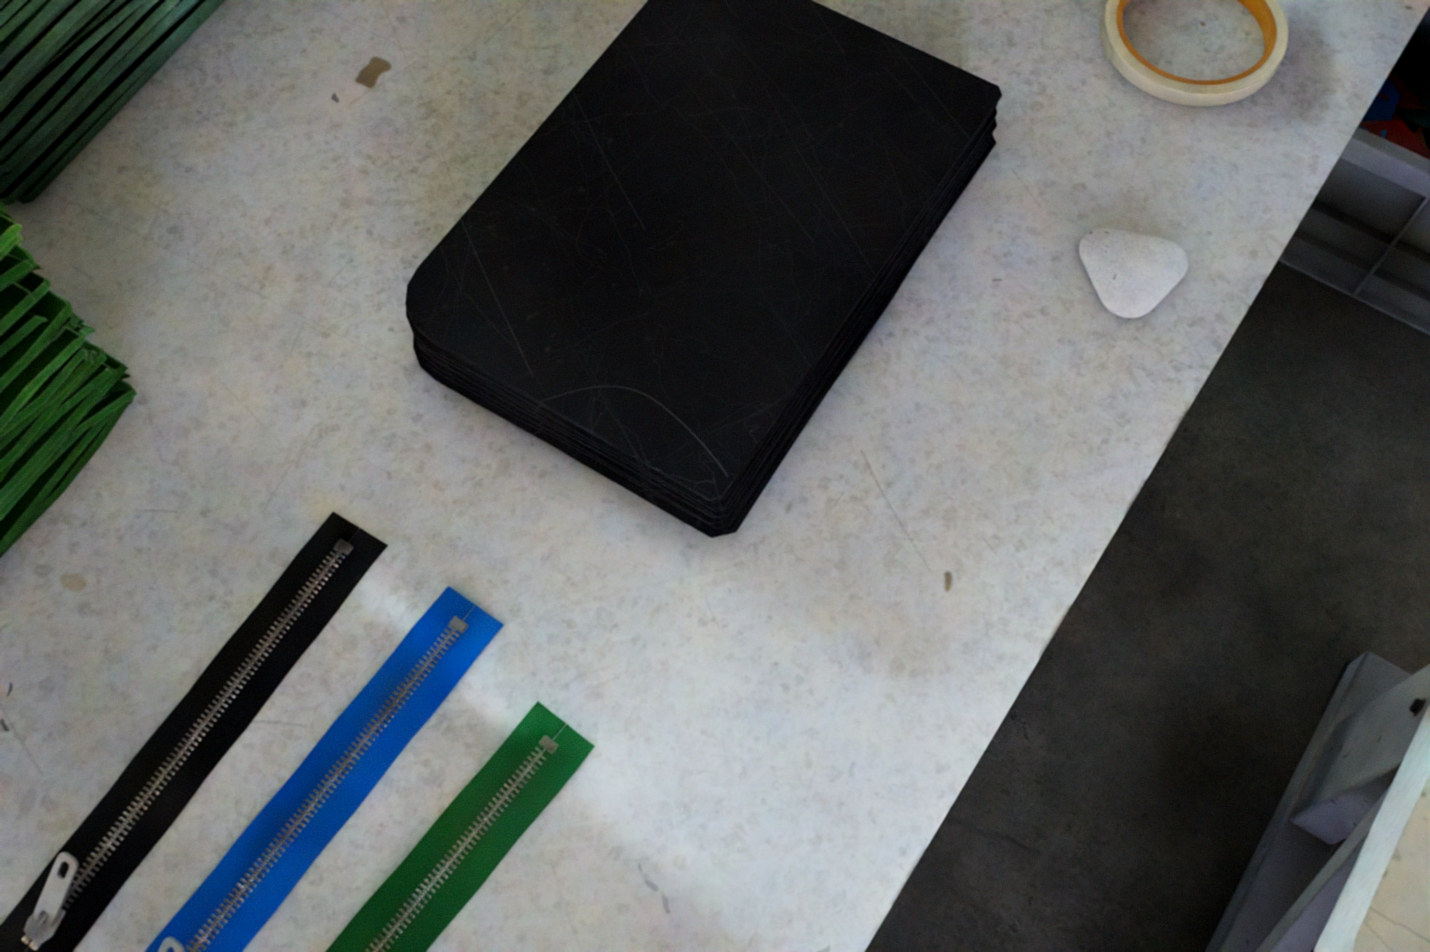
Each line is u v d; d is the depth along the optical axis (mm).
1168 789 1299
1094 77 702
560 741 560
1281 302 1526
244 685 573
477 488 611
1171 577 1390
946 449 613
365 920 532
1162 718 1328
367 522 605
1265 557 1397
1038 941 1244
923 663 571
